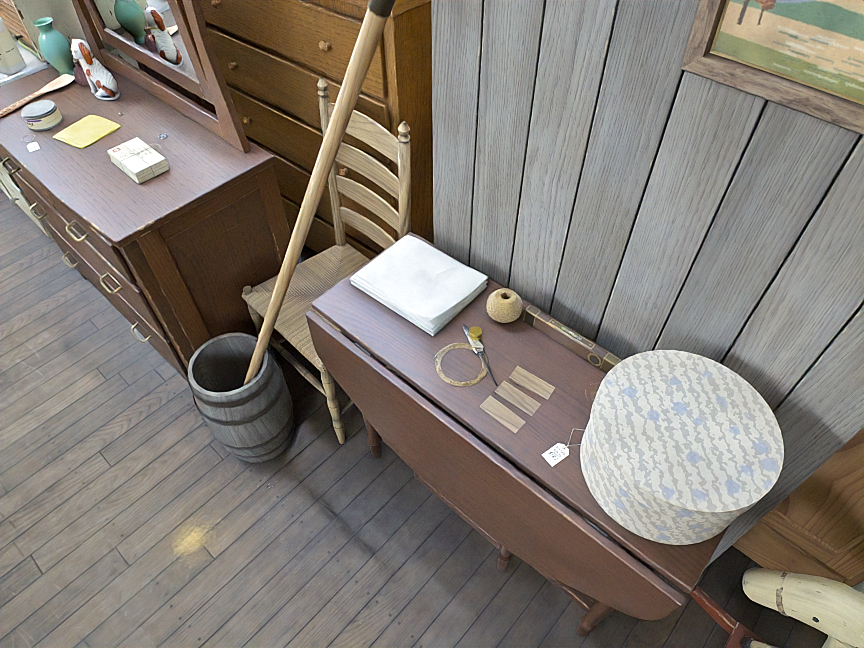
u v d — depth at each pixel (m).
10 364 2.135
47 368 2.122
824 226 0.826
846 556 1.297
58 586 1.615
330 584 1.625
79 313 2.302
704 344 1.113
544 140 1.092
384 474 1.846
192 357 1.654
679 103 0.870
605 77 0.929
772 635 1.527
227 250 1.666
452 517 1.753
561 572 1.186
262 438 1.743
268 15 1.640
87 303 2.337
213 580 1.631
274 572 1.647
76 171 1.544
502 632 1.542
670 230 1.016
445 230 1.480
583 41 0.918
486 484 1.184
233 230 1.644
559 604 1.588
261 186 1.630
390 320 1.295
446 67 1.152
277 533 1.721
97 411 2.000
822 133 0.757
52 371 2.113
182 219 1.487
